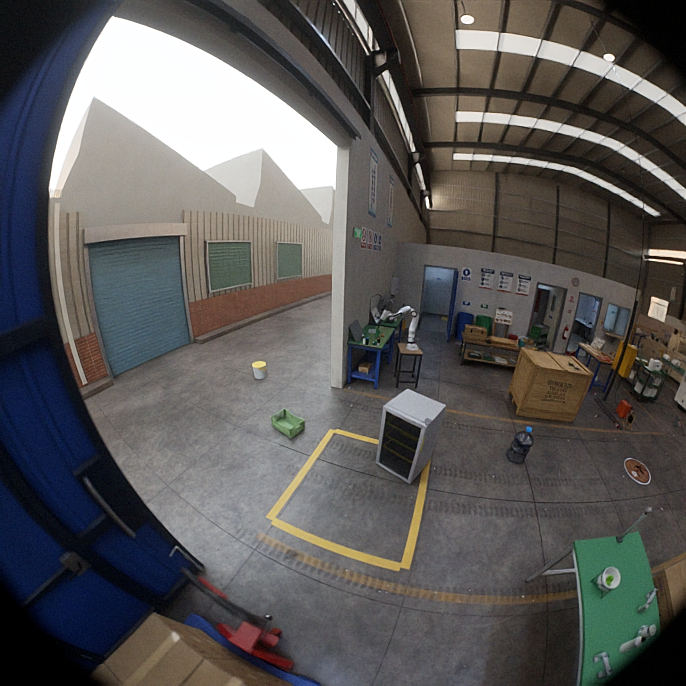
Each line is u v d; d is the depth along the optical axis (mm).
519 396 3469
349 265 3617
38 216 298
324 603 1120
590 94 3123
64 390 541
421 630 874
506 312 4963
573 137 6803
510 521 1683
